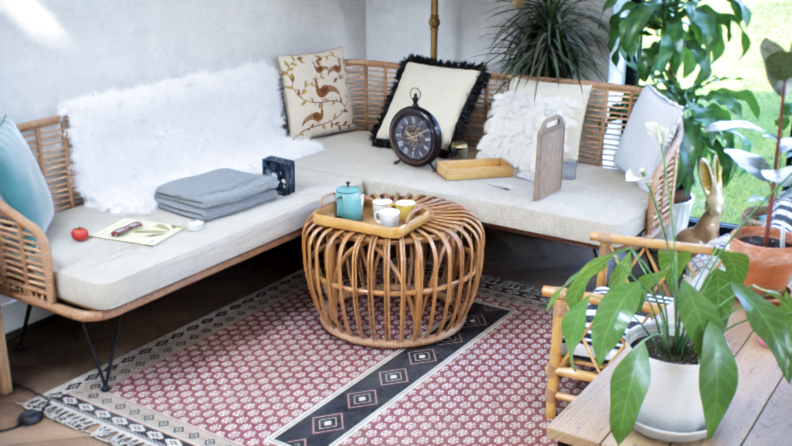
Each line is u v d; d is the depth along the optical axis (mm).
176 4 4242
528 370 3478
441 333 3699
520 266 4484
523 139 4357
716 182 4335
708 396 1617
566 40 4555
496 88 5110
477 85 4609
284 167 3936
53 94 3790
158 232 3519
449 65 4728
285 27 4881
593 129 4868
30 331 3808
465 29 5117
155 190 3773
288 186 3972
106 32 3951
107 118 3890
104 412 3193
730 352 1622
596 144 4881
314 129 4868
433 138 4254
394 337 3740
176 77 4319
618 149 4312
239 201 3761
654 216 3912
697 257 3809
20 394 3324
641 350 1583
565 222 3768
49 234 3523
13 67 3620
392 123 4360
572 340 1771
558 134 3948
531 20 4487
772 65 2211
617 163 4330
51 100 3787
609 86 4406
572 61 4832
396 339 3723
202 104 4298
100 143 3864
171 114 4168
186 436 3050
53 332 3799
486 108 4737
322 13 5111
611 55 4728
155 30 4168
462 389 3343
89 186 3838
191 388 3350
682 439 1782
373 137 4769
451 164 4311
